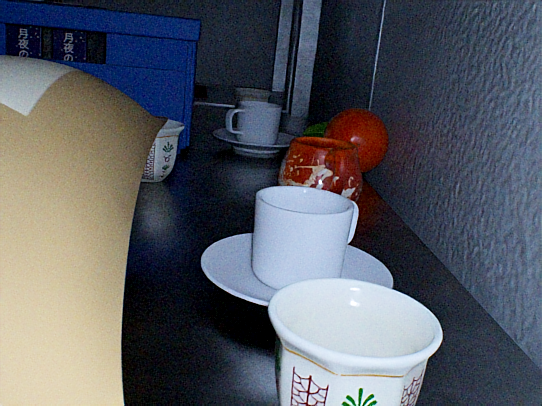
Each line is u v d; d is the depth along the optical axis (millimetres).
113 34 650
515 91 405
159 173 562
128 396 246
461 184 482
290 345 199
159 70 667
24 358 128
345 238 341
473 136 466
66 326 140
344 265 387
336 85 1026
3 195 170
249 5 1604
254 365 279
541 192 364
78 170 211
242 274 362
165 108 680
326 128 686
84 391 128
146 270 371
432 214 540
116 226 215
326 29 1167
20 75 247
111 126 286
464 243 468
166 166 564
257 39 1631
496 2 443
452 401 267
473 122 468
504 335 335
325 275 338
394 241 476
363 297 244
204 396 251
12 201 169
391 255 444
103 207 210
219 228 462
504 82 422
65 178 198
